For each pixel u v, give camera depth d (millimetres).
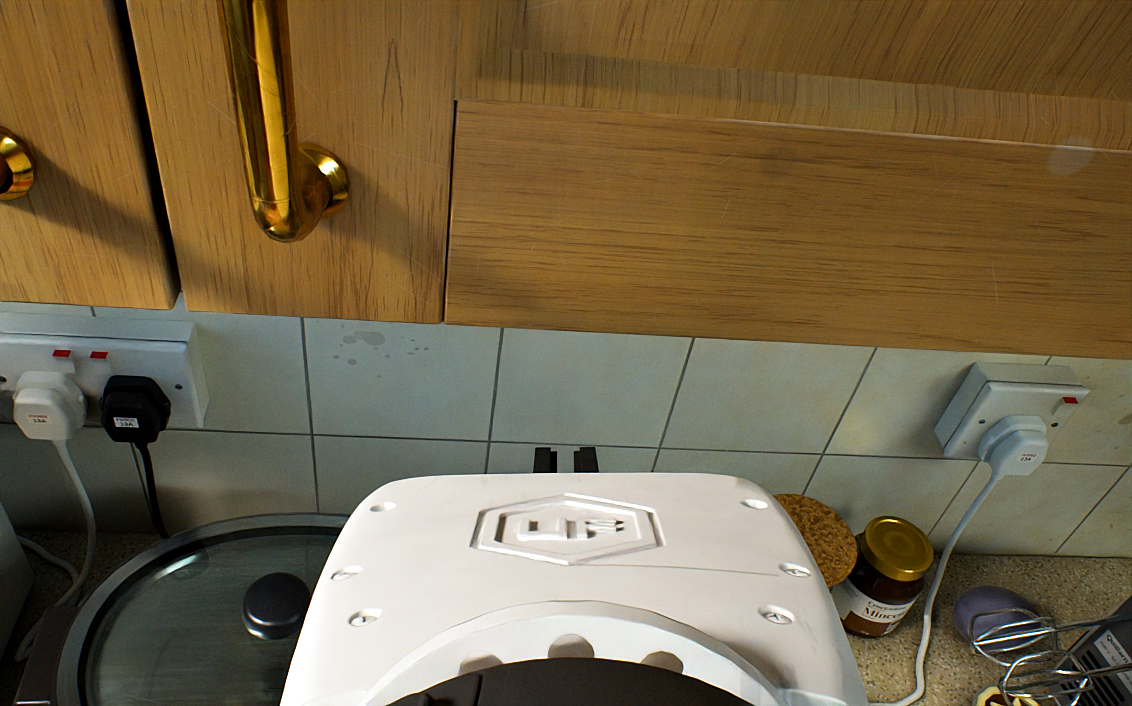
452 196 222
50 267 230
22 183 209
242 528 640
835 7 200
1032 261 245
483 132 210
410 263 235
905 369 732
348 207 222
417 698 95
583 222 229
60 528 820
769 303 251
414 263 235
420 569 162
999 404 719
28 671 554
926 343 265
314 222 194
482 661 130
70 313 650
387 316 247
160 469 771
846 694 127
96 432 736
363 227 227
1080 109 220
